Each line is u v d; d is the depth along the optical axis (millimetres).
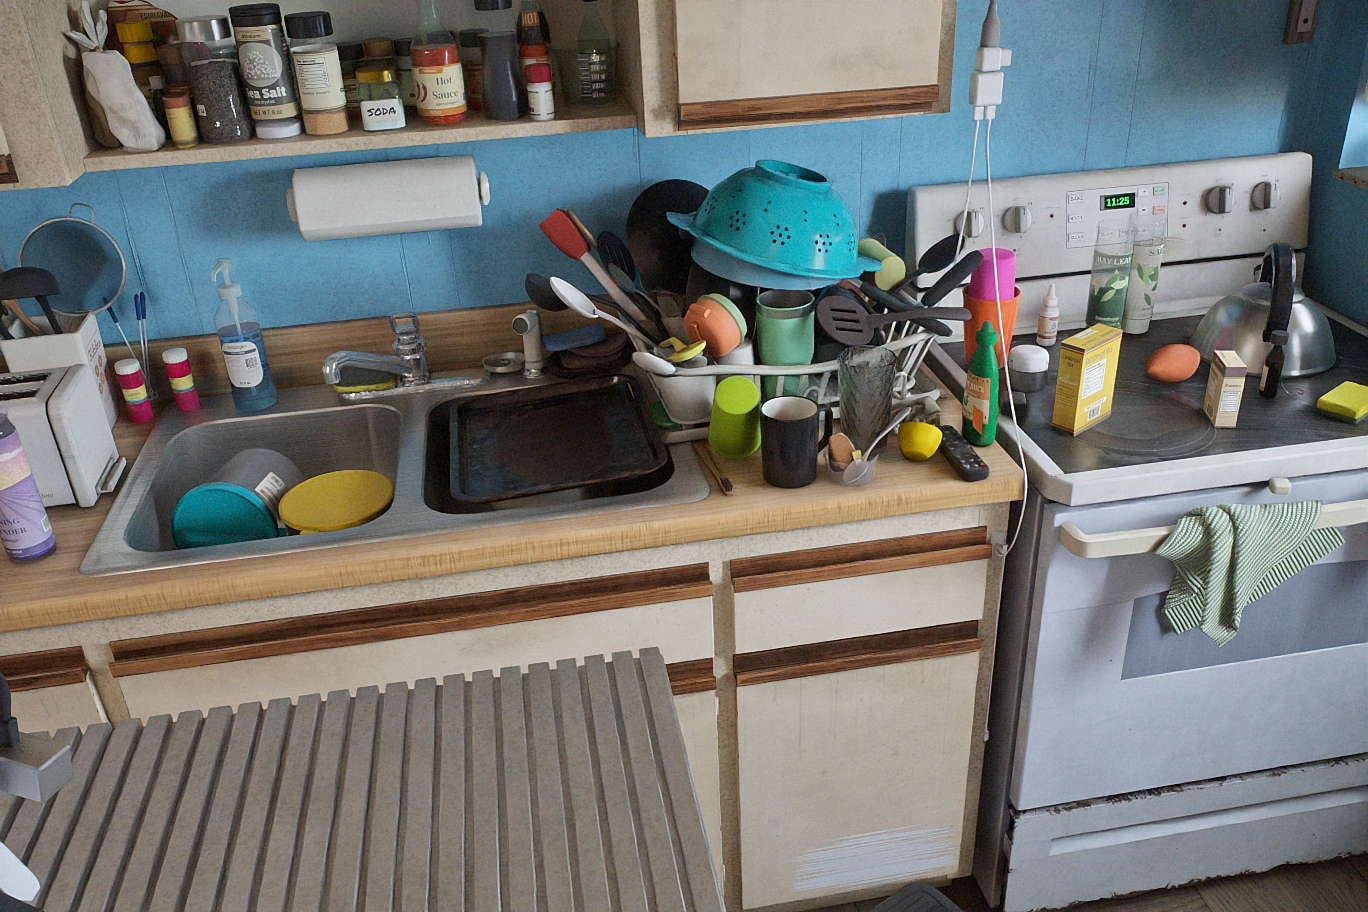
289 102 1625
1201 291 2126
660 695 1228
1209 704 1828
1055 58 1989
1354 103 2016
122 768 1167
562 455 1724
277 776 1158
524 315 1914
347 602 1539
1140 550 1585
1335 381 1825
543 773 1132
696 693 1690
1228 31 2021
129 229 1856
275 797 1135
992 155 2051
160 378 1956
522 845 1051
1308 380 1833
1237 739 1876
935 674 1753
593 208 1970
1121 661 1752
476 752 1162
